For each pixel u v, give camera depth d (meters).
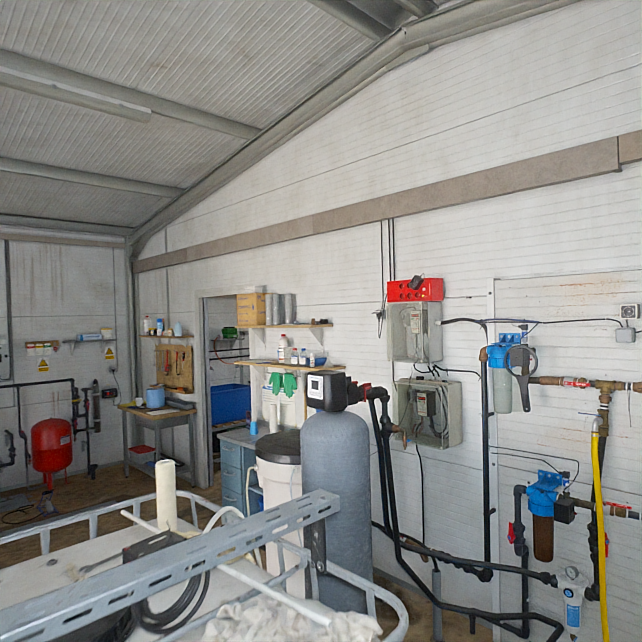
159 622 0.996
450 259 2.769
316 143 3.566
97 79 3.093
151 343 5.838
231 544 1.024
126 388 6.011
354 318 3.341
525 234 2.443
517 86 2.446
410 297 2.831
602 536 1.977
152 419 4.716
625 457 2.073
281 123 3.752
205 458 5.008
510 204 2.496
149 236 5.710
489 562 2.389
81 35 2.701
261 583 1.286
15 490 5.087
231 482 3.826
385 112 3.080
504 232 2.525
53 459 5.018
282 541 1.394
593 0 2.171
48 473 5.061
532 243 2.419
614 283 2.084
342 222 3.311
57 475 5.440
